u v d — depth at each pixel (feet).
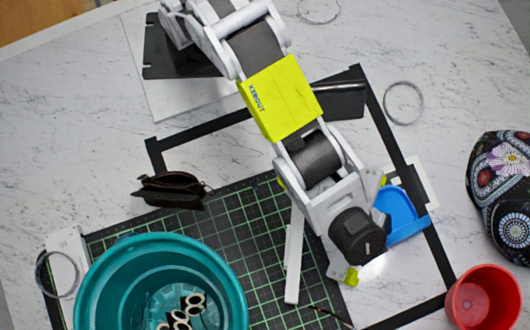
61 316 2.821
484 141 2.905
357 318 2.795
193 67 3.106
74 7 6.186
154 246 2.382
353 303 2.815
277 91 2.019
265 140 3.050
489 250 2.863
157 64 3.118
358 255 2.155
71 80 3.176
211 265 2.358
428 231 2.898
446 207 2.930
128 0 3.315
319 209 2.122
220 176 3.005
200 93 3.096
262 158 3.024
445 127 3.045
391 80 3.124
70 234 2.872
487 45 3.171
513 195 2.580
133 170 3.025
